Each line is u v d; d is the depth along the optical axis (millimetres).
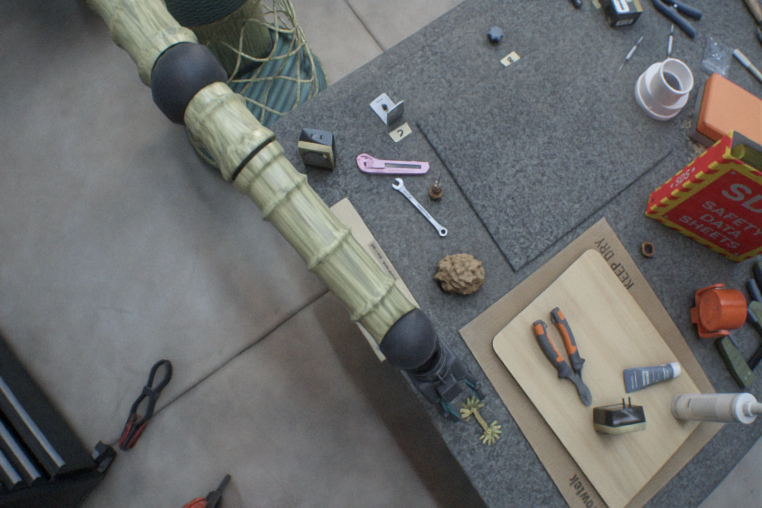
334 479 1686
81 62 2052
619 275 1023
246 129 671
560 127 1094
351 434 1720
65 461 1354
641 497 922
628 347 977
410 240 1042
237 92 1760
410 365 719
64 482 1312
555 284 1005
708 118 1030
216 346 1784
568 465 938
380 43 2054
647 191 1068
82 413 1724
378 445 1711
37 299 1818
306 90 1760
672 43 1157
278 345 1786
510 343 980
